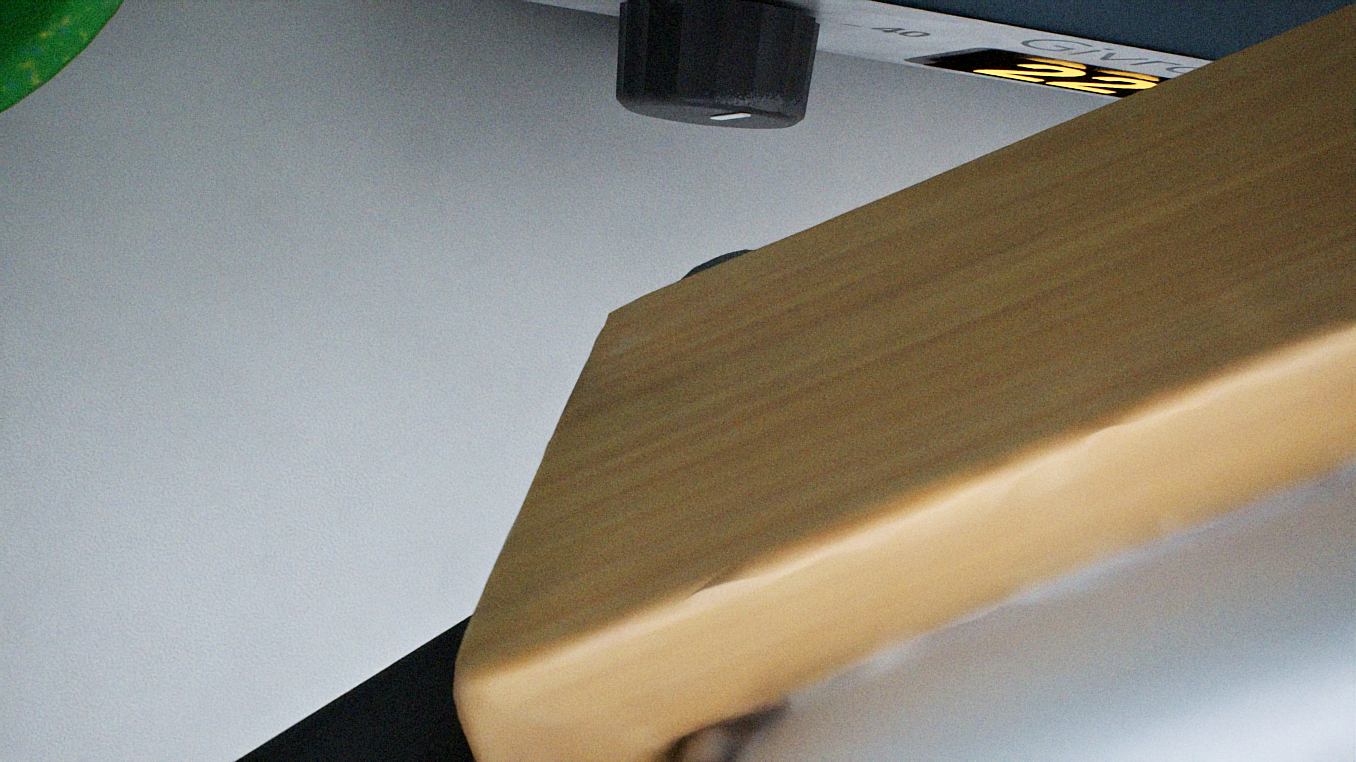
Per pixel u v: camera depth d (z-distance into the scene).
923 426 0.084
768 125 0.323
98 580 0.330
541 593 0.083
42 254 0.323
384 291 0.345
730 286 0.108
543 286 0.356
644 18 0.311
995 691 0.078
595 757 0.082
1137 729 0.074
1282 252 0.087
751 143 0.370
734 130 0.369
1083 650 0.079
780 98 0.310
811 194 0.376
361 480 0.346
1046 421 0.081
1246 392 0.080
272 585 0.341
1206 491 0.082
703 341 0.102
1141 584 0.082
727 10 0.305
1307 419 0.081
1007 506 0.080
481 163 0.350
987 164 0.110
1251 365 0.080
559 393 0.359
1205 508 0.083
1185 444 0.081
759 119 0.316
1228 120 0.103
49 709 0.328
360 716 0.091
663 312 0.108
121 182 0.327
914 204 0.109
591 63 0.357
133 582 0.332
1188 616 0.078
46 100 0.322
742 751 0.084
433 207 0.348
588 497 0.090
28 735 0.327
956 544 0.081
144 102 0.328
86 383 0.327
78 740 0.330
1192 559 0.082
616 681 0.080
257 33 0.334
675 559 0.082
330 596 0.345
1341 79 0.103
